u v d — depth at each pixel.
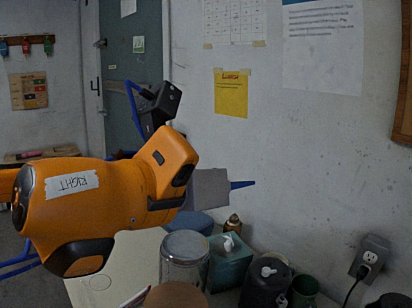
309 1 0.489
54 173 0.218
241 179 0.790
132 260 0.735
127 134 1.589
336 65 0.467
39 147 2.298
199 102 0.932
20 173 0.227
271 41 0.615
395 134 0.356
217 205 0.316
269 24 0.608
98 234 0.242
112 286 0.628
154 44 1.153
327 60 0.484
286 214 0.639
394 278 0.346
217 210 0.916
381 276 0.376
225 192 0.330
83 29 2.171
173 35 1.008
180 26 0.956
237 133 0.783
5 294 1.244
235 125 0.787
